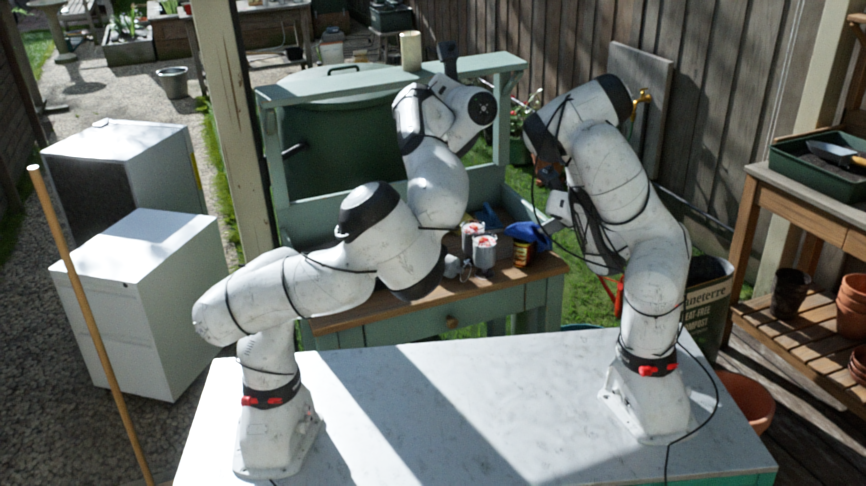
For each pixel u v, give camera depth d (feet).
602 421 4.491
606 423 4.474
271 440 4.182
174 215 9.258
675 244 4.070
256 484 4.155
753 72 9.878
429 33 22.494
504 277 6.055
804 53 8.995
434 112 4.393
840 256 9.137
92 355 8.746
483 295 6.026
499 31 17.516
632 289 3.902
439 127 4.418
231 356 9.798
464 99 4.378
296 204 6.416
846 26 7.906
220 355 9.830
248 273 3.953
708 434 4.350
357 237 3.379
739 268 8.770
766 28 9.492
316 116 7.379
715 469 4.102
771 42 9.462
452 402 4.712
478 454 4.288
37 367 9.772
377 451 4.347
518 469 4.168
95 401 9.078
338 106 7.270
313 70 8.398
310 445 4.386
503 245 6.559
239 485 4.154
